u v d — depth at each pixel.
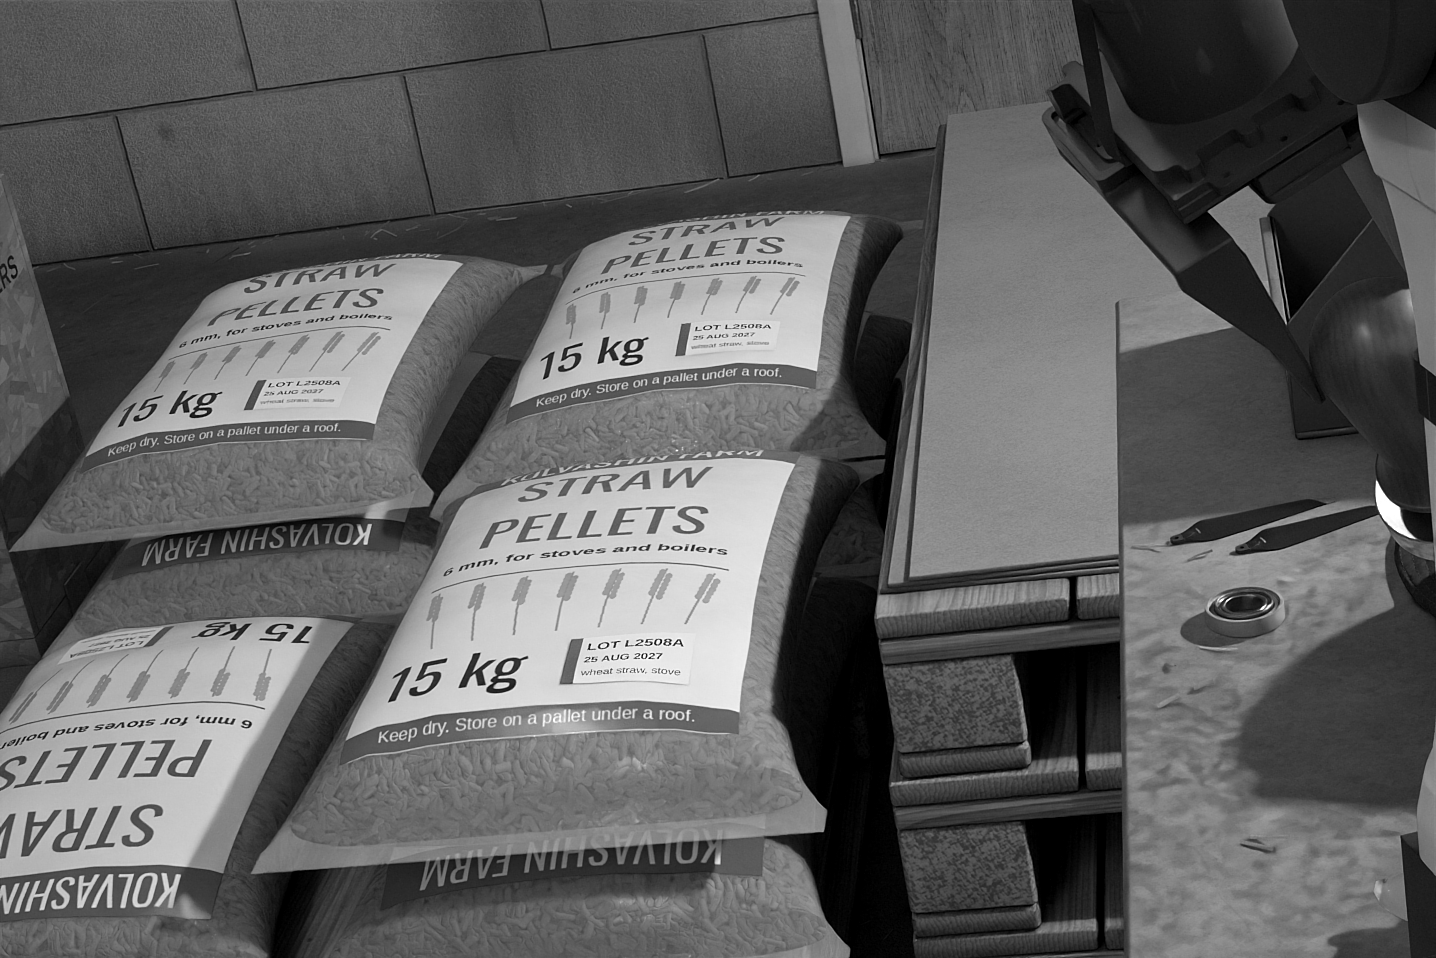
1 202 3.289
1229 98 0.834
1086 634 2.040
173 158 4.615
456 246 4.436
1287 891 0.922
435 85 4.500
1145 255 2.593
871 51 4.384
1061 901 2.185
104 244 4.700
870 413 2.956
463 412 3.102
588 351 2.780
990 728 2.083
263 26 4.495
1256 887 0.927
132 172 4.636
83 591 3.394
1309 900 0.915
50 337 3.386
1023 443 2.253
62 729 2.475
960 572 2.064
